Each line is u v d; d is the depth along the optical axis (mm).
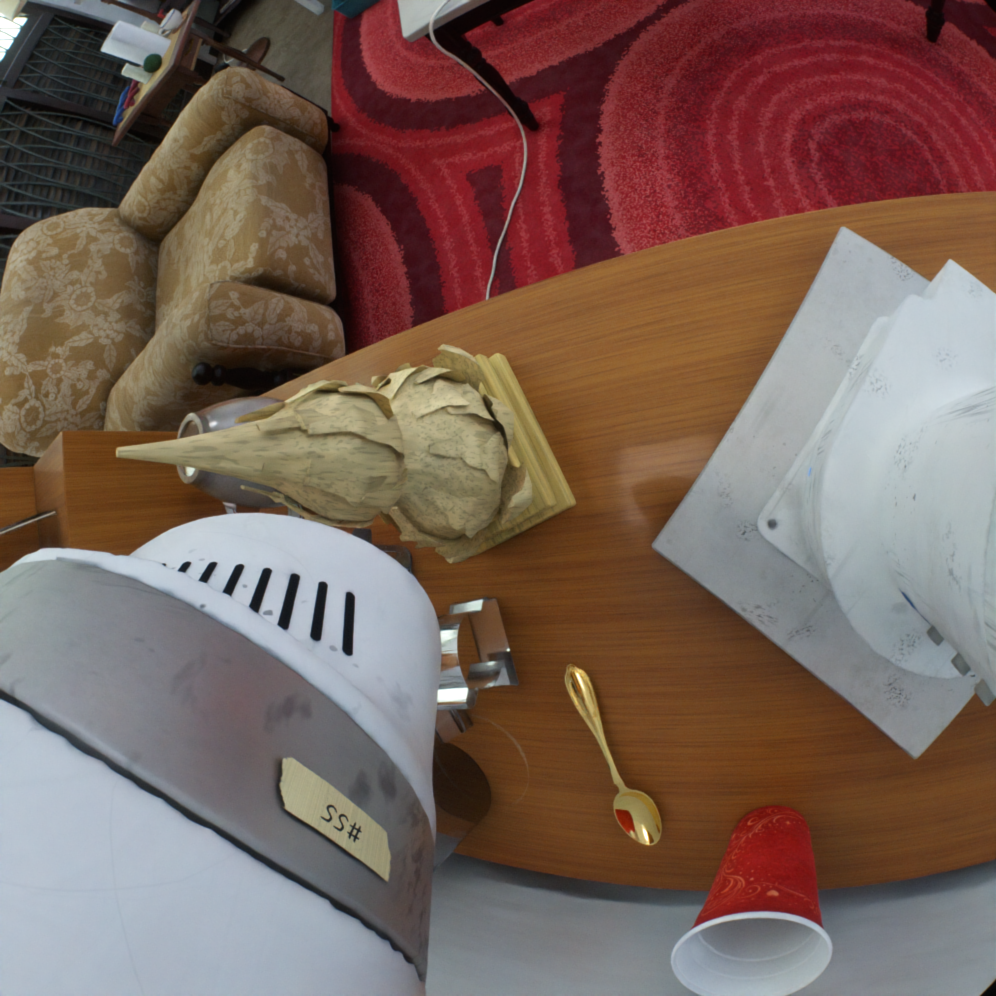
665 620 274
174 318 873
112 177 1501
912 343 132
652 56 827
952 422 92
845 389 199
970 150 506
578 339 291
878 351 142
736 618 253
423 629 87
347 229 1292
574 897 316
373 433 194
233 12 1825
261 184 966
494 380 289
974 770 170
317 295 1125
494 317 318
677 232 863
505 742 331
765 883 169
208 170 1103
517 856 331
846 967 157
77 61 1178
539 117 982
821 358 210
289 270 1018
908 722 187
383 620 78
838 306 202
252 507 367
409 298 1189
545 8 936
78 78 1200
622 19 843
